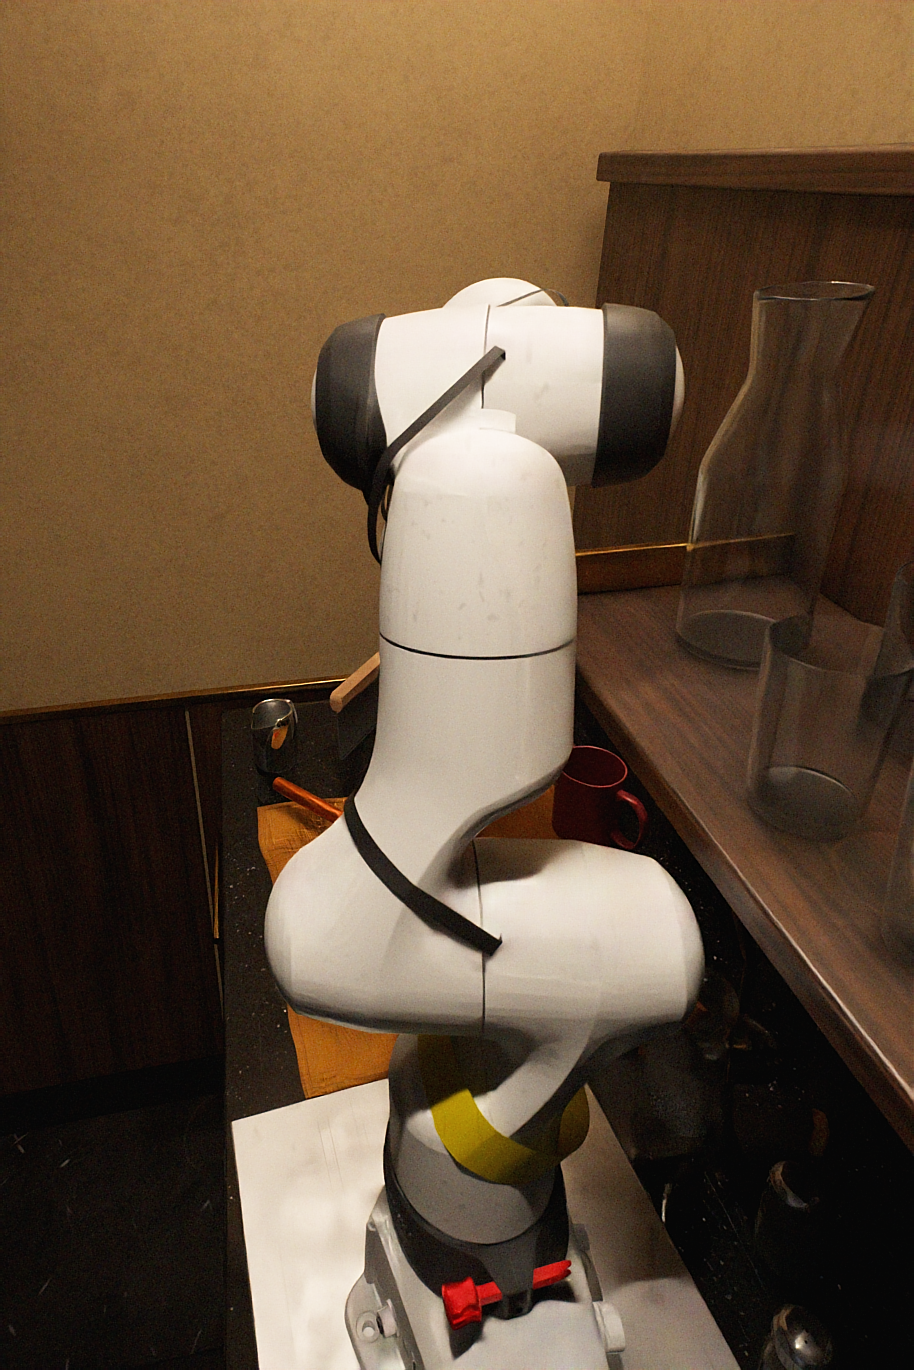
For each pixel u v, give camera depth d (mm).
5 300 1146
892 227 690
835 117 805
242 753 1307
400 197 1152
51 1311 1544
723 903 991
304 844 1131
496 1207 578
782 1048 883
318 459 1287
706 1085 850
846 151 712
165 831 1532
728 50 953
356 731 1301
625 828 1143
